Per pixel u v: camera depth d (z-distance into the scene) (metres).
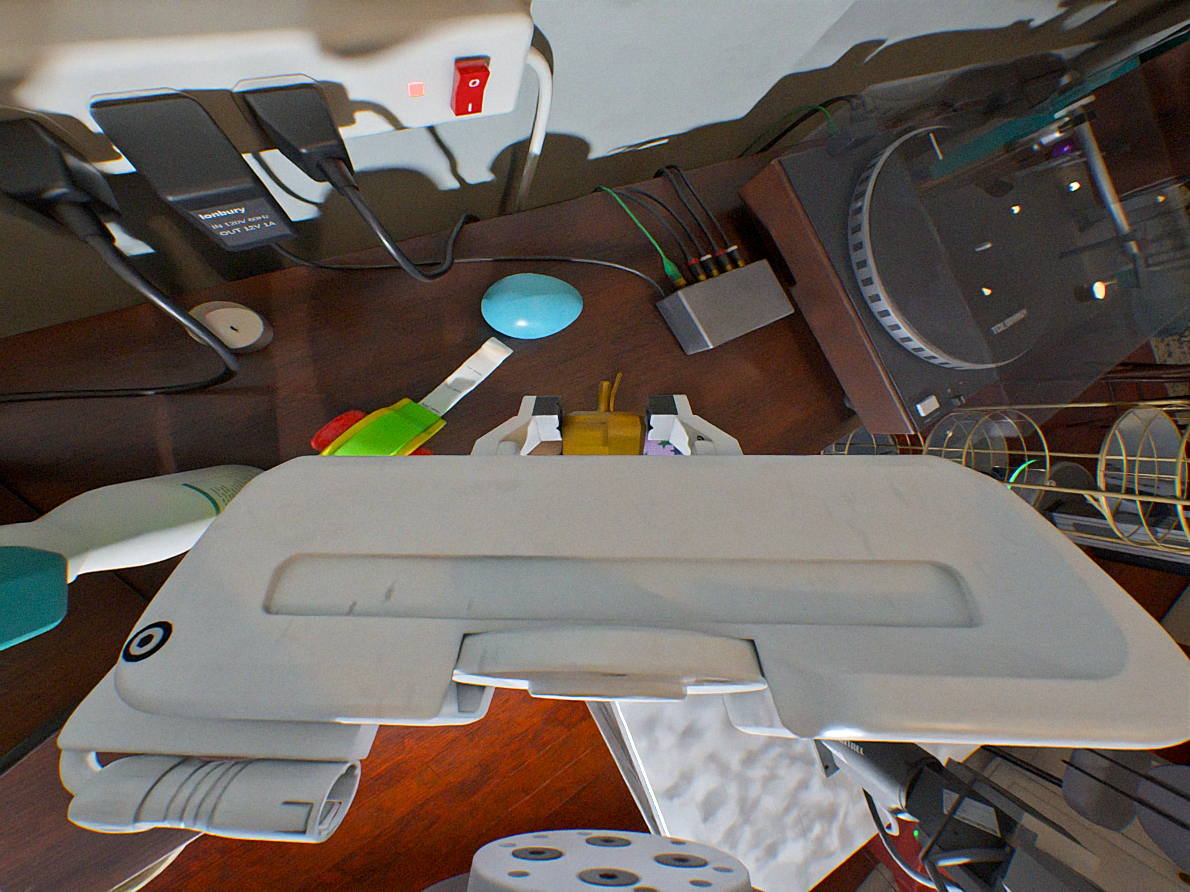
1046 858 0.256
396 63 0.160
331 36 0.142
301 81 0.151
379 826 0.966
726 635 0.071
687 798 0.365
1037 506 1.507
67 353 0.228
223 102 0.148
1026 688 0.056
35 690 0.164
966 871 0.285
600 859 0.059
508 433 0.131
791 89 0.372
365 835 0.955
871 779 0.363
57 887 0.224
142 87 0.133
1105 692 0.056
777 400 0.408
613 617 0.076
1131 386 2.338
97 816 0.063
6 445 0.220
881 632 0.070
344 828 0.941
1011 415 1.911
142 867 0.236
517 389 0.317
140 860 0.236
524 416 0.140
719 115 0.366
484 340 0.309
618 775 1.183
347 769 0.071
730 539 0.087
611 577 0.083
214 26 0.130
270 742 0.070
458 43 0.163
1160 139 0.435
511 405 0.315
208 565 0.086
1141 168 0.454
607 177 0.400
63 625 0.189
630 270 0.349
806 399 0.422
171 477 0.191
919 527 0.088
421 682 0.066
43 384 0.225
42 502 0.224
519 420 0.138
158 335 0.242
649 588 0.081
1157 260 2.466
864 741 0.378
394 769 0.979
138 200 0.208
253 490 0.104
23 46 0.115
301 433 0.267
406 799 0.987
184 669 0.069
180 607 0.078
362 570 0.086
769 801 0.397
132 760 0.069
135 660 0.071
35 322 0.270
